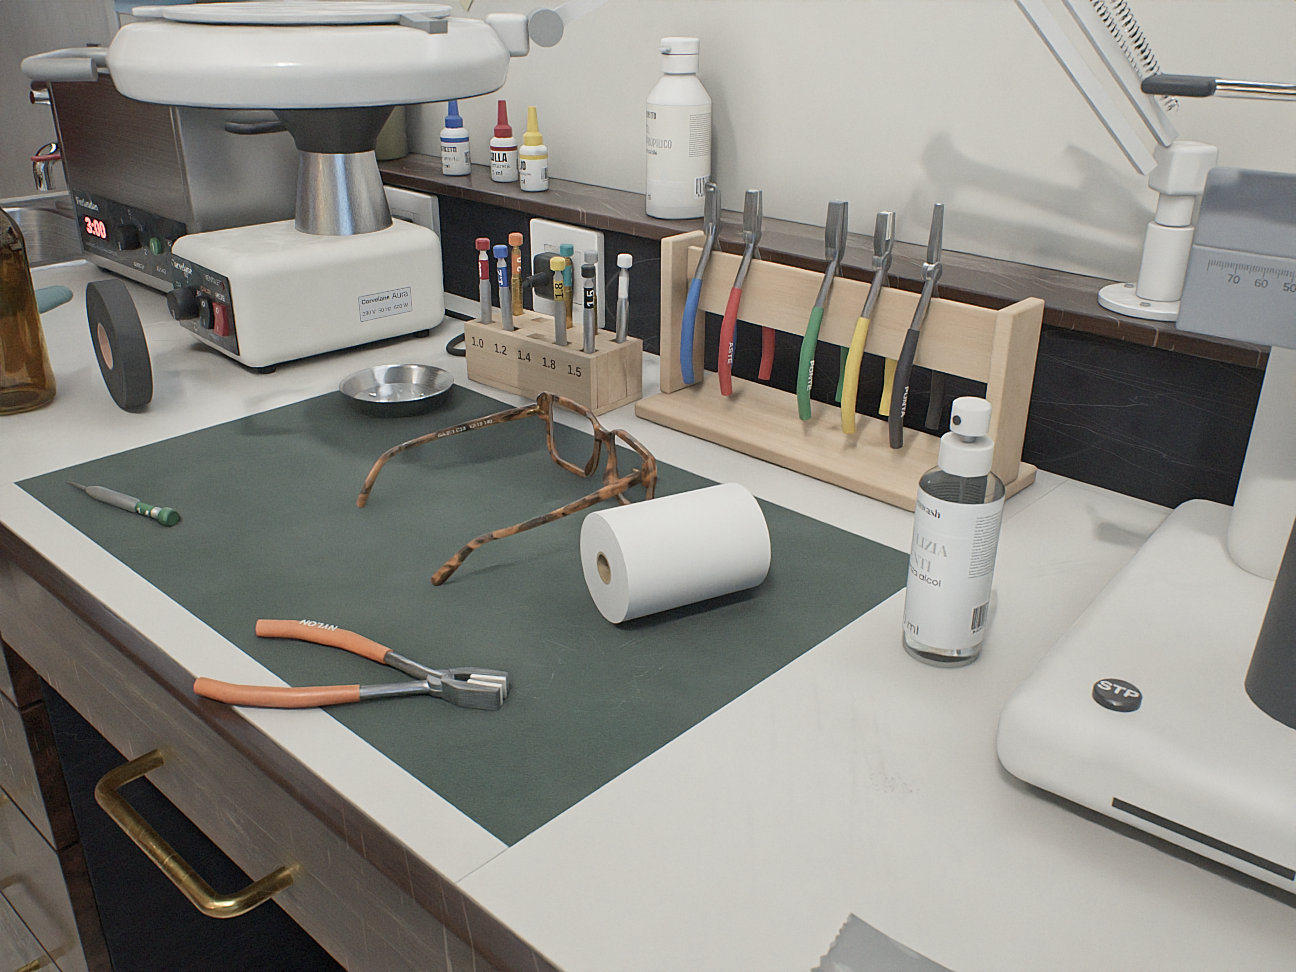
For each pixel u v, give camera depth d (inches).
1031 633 22.75
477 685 20.38
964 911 16.13
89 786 34.76
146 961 38.15
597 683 21.16
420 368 35.37
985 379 27.11
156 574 24.77
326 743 19.48
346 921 20.49
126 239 43.08
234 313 35.09
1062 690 17.83
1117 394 27.94
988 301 29.18
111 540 26.19
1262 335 17.75
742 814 17.93
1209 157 26.23
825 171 35.34
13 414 33.18
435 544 26.09
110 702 26.27
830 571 25.04
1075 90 29.50
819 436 30.72
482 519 27.25
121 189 43.33
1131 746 16.79
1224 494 26.90
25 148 79.40
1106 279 30.45
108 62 21.21
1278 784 15.86
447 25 21.05
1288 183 16.88
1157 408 27.37
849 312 29.17
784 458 29.80
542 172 40.97
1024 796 18.34
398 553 25.69
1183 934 15.77
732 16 35.95
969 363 27.27
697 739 19.63
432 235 38.66
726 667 21.66
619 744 19.54
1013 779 18.72
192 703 20.49
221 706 20.40
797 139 35.68
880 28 32.66
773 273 30.44
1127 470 28.34
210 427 32.42
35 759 33.35
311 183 37.24
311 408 33.80
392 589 24.24
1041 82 30.03
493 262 42.69
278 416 33.21
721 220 36.92
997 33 30.43
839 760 19.14
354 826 17.62
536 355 33.71
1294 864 15.62
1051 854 17.16
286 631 22.31
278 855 21.83
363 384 34.81
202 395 34.68
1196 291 18.14
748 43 35.85
